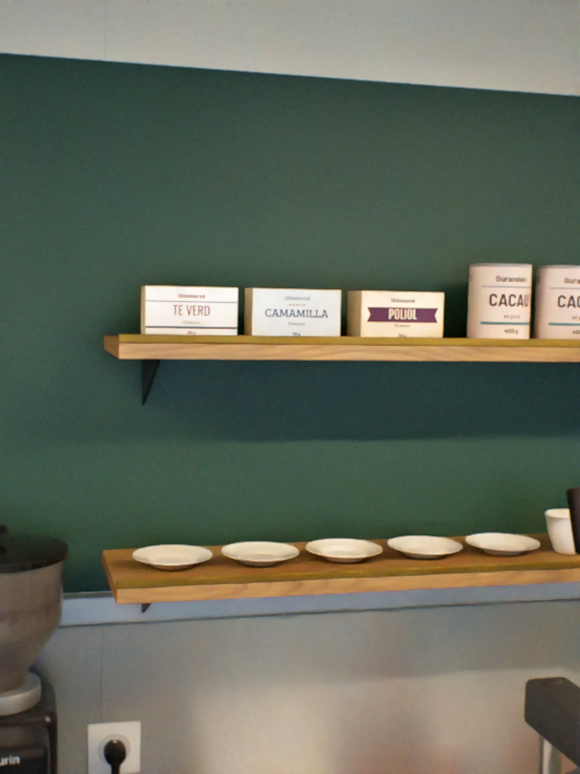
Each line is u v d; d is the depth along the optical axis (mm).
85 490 1718
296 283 1774
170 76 1695
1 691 1604
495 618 1904
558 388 1909
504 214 1855
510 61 1836
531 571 1661
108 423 1718
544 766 1580
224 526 1780
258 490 1789
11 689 1544
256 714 1809
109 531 1733
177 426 1746
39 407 1689
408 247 1817
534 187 1865
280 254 1764
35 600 1518
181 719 1777
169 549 1687
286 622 1808
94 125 1673
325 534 1825
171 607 1740
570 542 1752
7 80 1636
